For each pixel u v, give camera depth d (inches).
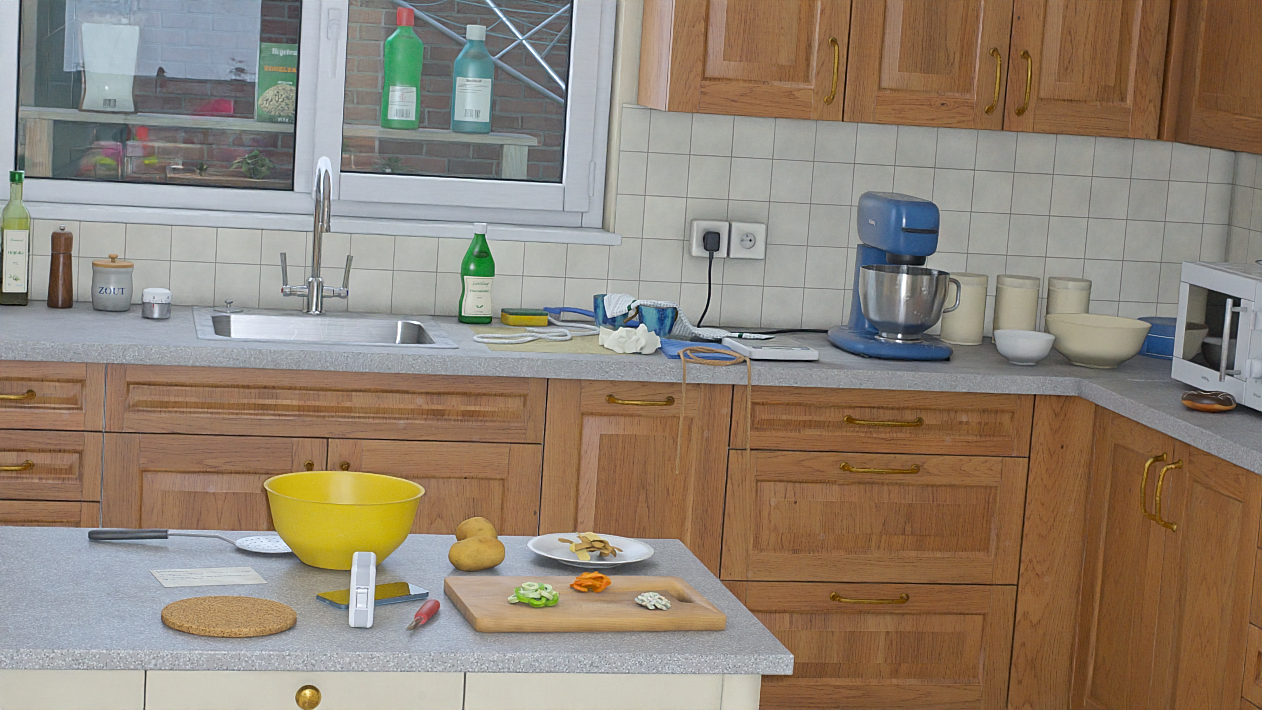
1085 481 206.59
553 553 145.63
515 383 194.94
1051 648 208.28
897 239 206.02
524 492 196.46
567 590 134.55
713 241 217.13
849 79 207.08
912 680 206.24
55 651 118.80
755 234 218.94
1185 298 200.71
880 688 205.55
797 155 220.35
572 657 124.37
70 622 123.88
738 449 199.95
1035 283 220.81
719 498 200.00
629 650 125.68
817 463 201.32
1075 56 211.05
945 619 206.12
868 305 207.72
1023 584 206.84
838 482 202.13
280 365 189.19
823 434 201.05
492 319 215.74
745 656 126.35
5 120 208.97
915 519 203.93
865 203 213.15
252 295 212.01
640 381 197.08
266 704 123.21
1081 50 211.08
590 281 218.12
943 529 204.60
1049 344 208.13
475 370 192.48
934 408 202.84
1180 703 185.54
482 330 207.71
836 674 204.82
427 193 216.66
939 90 209.22
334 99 213.68
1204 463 182.85
